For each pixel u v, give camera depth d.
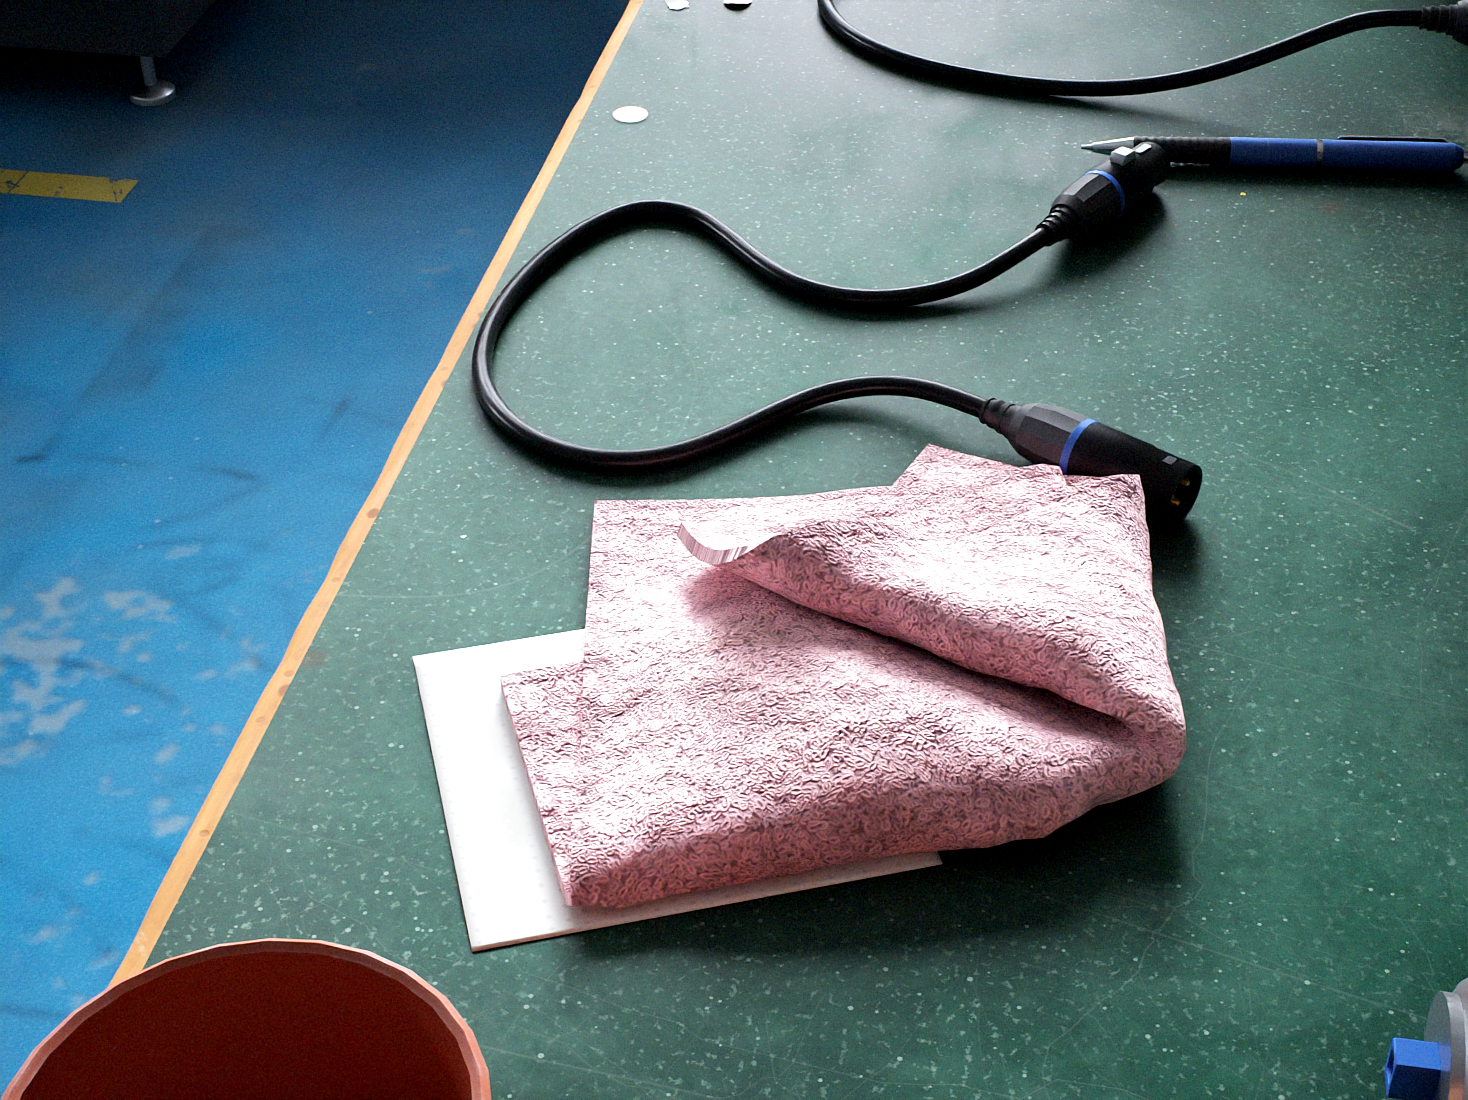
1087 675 0.524
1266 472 0.636
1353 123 0.810
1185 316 0.704
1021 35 0.873
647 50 0.864
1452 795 0.530
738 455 0.645
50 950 1.427
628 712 0.539
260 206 2.215
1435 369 0.678
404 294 2.077
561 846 0.511
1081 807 0.510
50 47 2.331
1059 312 0.707
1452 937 0.494
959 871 0.511
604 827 0.505
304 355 1.993
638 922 0.499
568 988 0.484
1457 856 0.514
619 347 0.692
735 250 0.732
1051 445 0.624
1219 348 0.689
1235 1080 0.462
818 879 0.509
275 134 2.340
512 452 0.647
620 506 0.618
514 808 0.527
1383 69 0.846
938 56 0.858
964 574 0.555
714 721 0.526
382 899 0.505
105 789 1.546
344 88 2.426
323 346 2.005
